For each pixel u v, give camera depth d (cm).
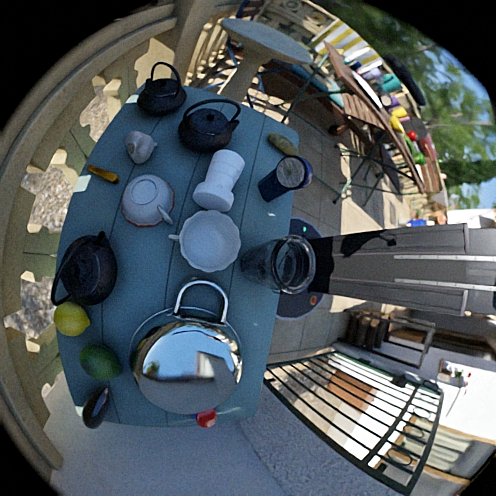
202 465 22.9
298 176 25.9
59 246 16.9
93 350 17.0
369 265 52.0
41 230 14.2
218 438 33.7
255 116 33.5
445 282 28.5
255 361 38.1
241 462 26.3
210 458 25.8
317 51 54.7
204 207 29.7
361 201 151.4
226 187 25.3
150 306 26.9
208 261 30.0
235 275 34.5
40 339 15.9
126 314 24.7
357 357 112.4
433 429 24.5
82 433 14.6
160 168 25.4
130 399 24.0
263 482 20.2
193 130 22.5
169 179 26.6
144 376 21.2
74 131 11.9
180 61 21.9
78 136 14.0
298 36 41.7
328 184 123.6
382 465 21.3
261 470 24.0
